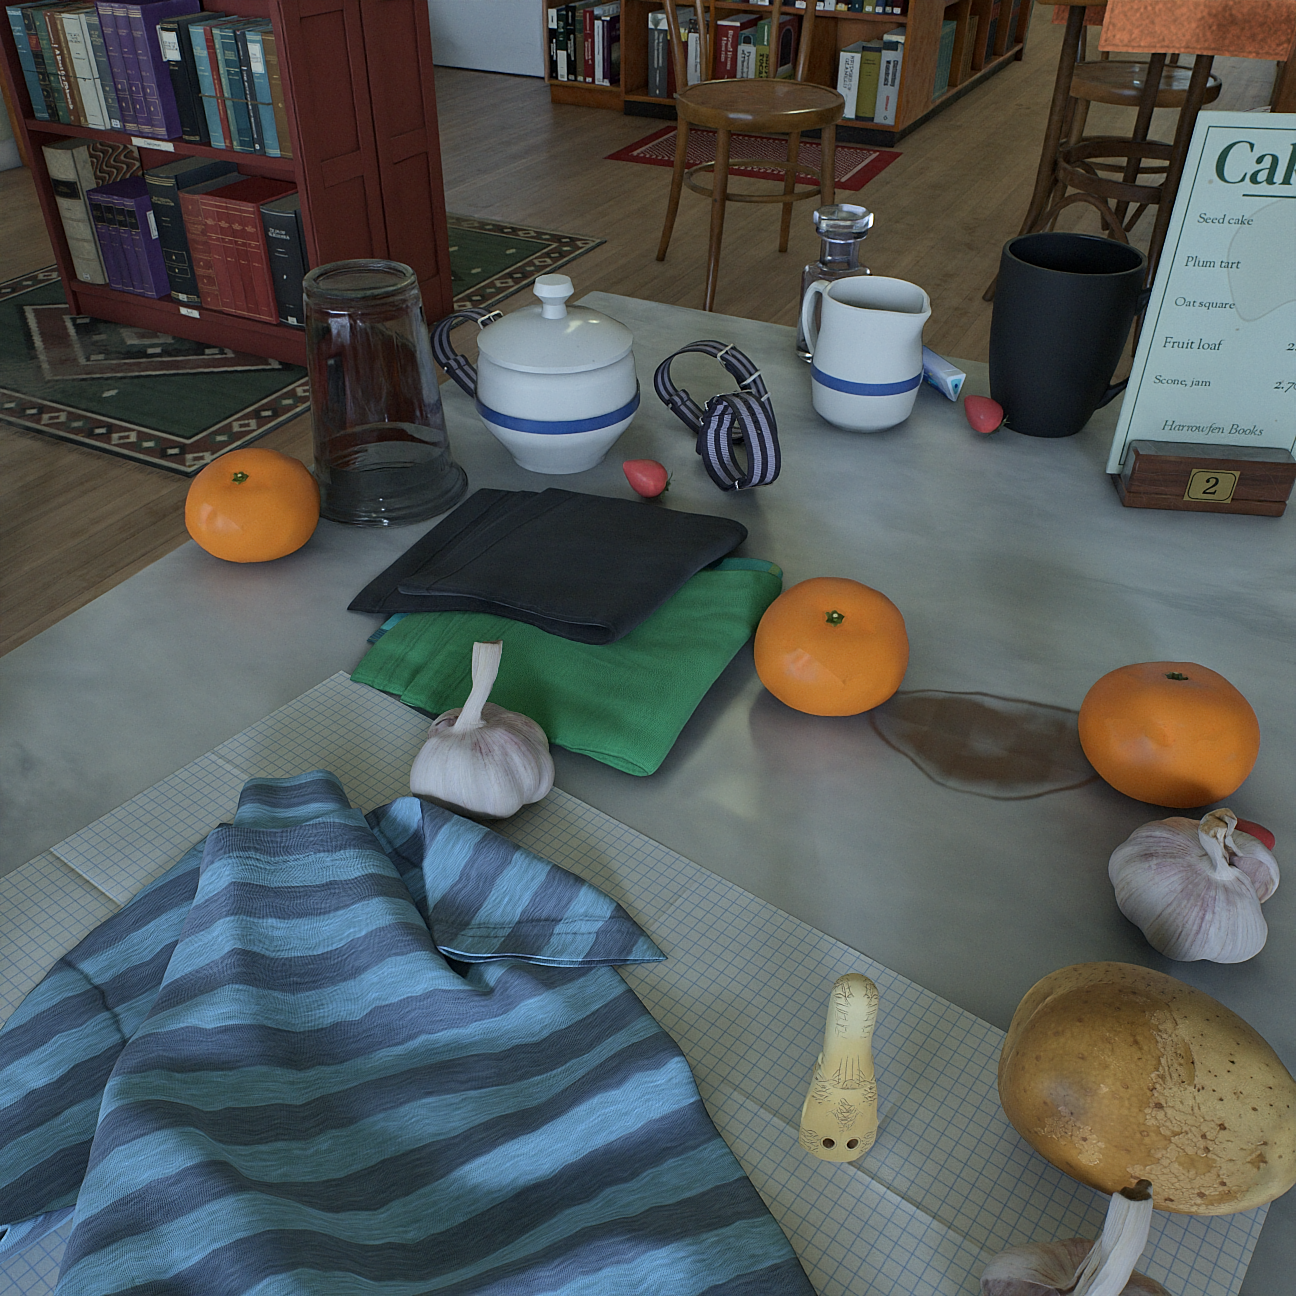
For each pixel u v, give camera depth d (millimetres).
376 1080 379
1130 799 500
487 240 3417
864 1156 368
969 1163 367
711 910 448
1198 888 412
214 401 2518
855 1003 331
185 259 2677
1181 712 468
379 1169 359
